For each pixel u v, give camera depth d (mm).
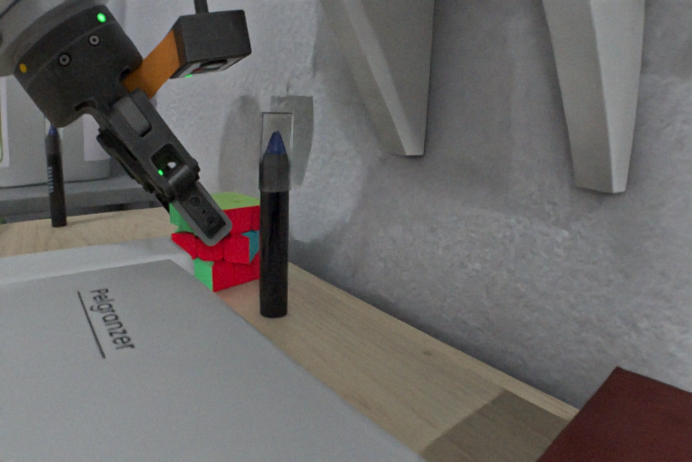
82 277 141
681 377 167
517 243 228
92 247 173
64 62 227
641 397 116
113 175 660
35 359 91
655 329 176
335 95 328
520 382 217
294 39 360
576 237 202
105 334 107
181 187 251
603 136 158
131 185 580
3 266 144
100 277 143
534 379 228
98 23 238
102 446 69
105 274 146
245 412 84
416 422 185
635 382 125
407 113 252
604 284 193
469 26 231
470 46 233
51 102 237
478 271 250
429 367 230
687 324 165
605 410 111
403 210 289
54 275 143
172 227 462
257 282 330
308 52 347
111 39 244
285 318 276
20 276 137
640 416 107
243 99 441
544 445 170
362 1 214
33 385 82
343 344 249
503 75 220
